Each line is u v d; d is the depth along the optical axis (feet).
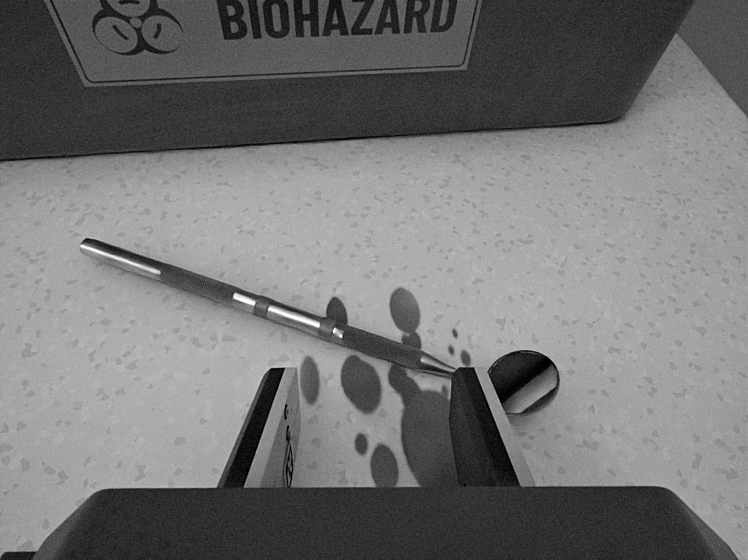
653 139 0.864
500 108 0.807
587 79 0.786
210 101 0.717
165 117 0.727
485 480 0.343
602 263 0.707
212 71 0.678
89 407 0.557
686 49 1.030
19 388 0.565
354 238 0.709
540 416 0.578
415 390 0.586
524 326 0.643
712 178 0.817
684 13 0.730
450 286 0.672
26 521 0.491
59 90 0.670
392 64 0.710
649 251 0.724
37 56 0.629
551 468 0.546
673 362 0.626
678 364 0.624
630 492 0.276
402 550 0.245
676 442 0.569
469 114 0.807
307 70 0.698
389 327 0.633
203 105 0.721
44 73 0.648
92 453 0.530
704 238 0.743
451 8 0.657
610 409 0.587
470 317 0.647
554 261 0.705
